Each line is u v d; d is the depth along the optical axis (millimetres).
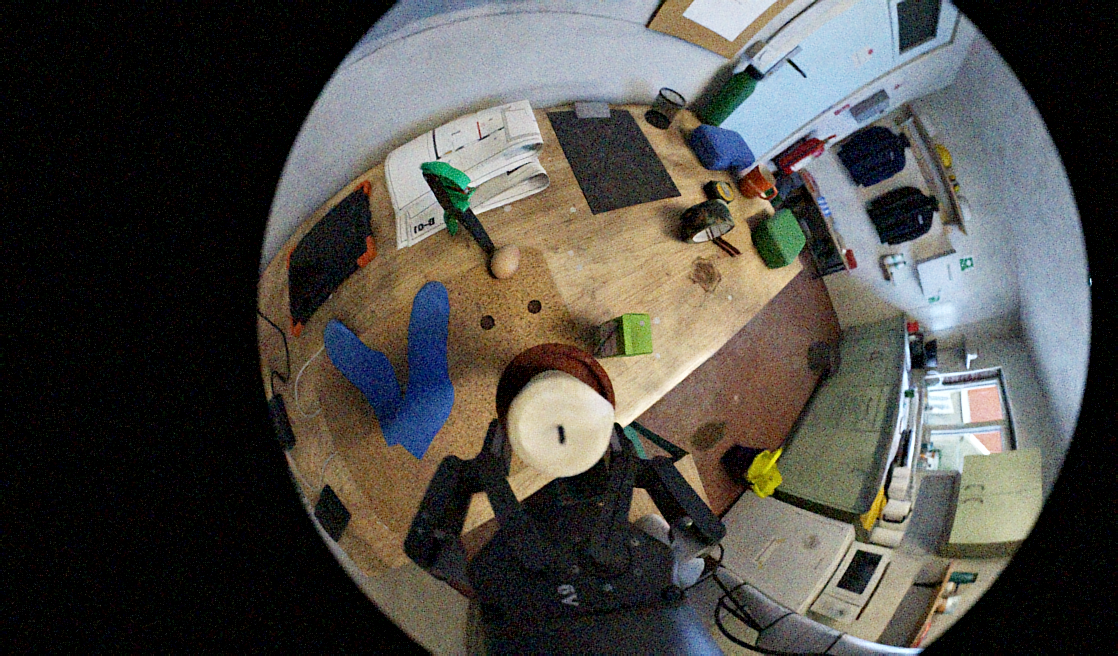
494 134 244
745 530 1023
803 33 320
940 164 876
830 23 264
